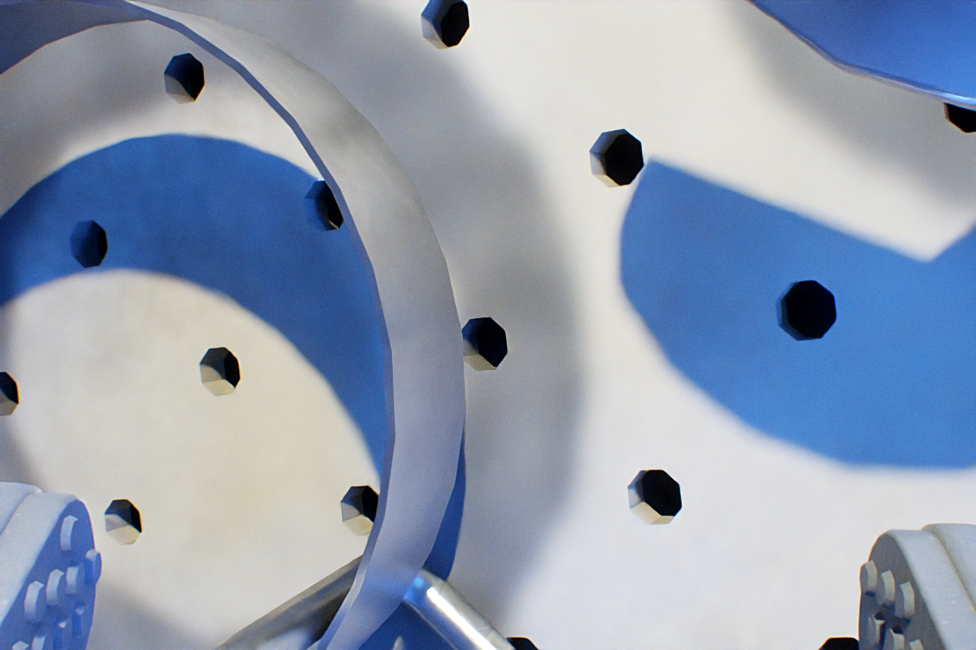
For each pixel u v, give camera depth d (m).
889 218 0.127
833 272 0.129
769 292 0.132
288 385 0.157
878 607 0.108
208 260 0.160
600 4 0.137
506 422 0.145
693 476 0.137
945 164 0.124
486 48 0.143
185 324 0.162
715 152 0.133
